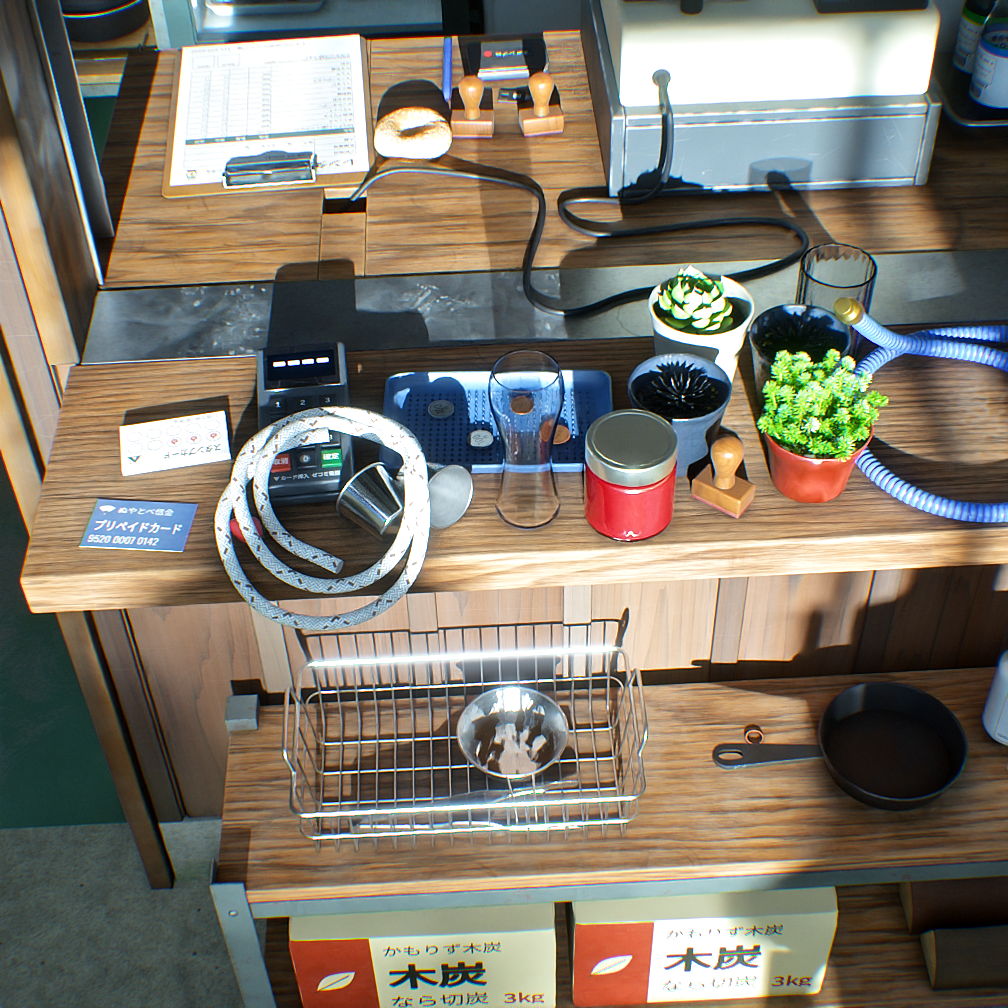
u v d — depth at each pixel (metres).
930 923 1.898
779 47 1.500
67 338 1.403
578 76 1.776
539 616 1.729
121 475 1.316
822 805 1.658
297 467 1.273
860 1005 1.845
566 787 1.682
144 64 1.818
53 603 1.253
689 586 1.706
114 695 1.785
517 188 1.615
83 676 1.738
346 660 1.686
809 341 1.318
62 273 1.376
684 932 1.739
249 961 1.693
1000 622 1.777
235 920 1.632
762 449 1.321
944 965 1.837
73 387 1.399
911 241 1.534
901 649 1.803
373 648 1.754
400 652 1.761
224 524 1.231
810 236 1.544
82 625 1.678
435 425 1.346
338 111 1.727
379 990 1.796
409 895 1.616
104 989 1.956
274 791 1.686
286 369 1.344
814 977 1.826
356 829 1.628
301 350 1.358
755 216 1.570
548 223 1.569
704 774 1.690
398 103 1.742
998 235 1.539
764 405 1.346
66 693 2.297
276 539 1.246
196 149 1.677
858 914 1.931
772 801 1.663
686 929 1.734
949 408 1.354
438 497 1.284
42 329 1.394
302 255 1.539
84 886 2.063
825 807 1.656
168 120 1.727
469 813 1.562
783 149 1.558
